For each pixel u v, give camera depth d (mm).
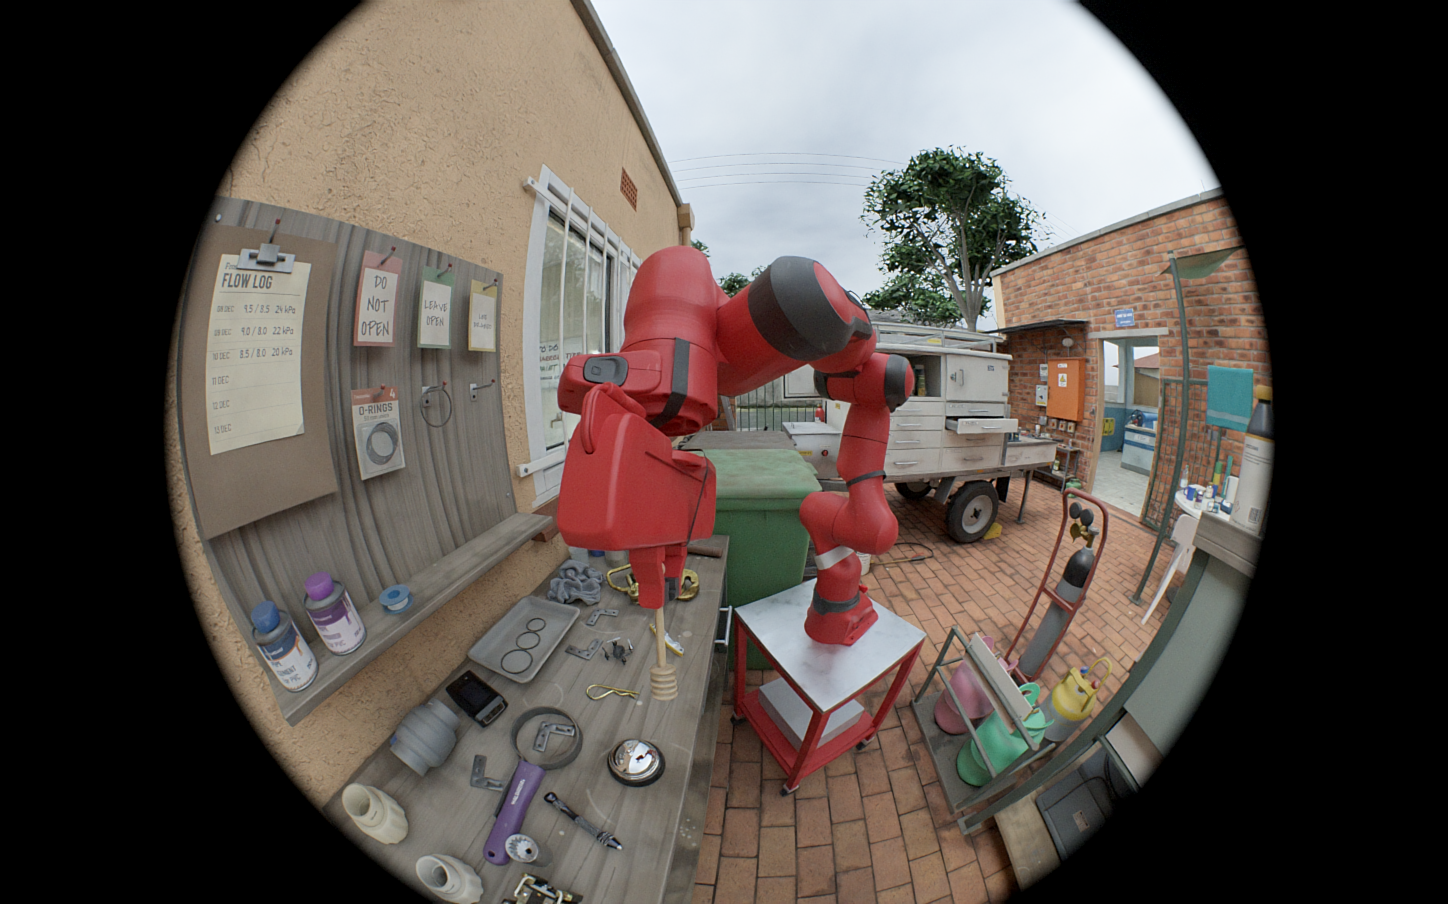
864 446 617
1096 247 1447
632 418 161
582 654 469
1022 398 3519
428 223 323
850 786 534
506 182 490
